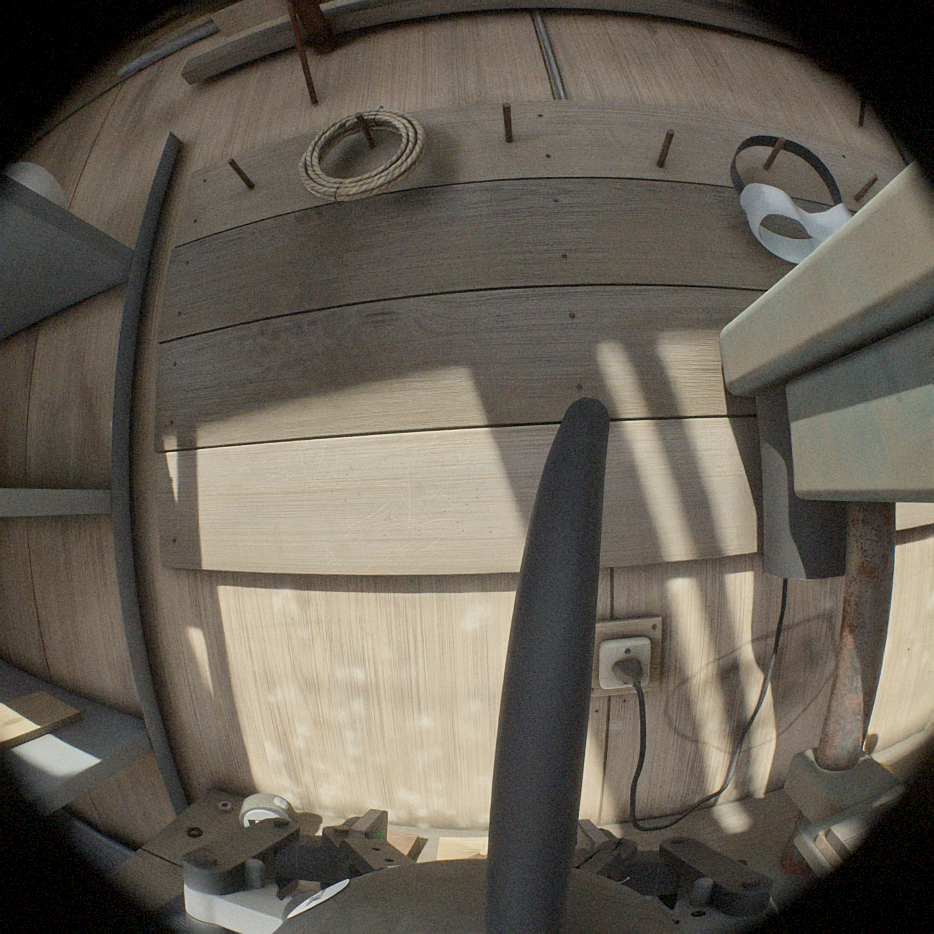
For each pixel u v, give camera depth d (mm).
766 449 380
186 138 576
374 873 54
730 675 452
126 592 510
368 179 448
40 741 372
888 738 409
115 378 511
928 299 143
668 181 467
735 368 398
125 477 532
